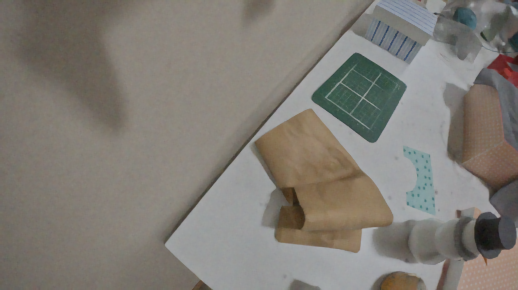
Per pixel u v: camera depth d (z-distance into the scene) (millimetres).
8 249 67
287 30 240
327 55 396
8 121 54
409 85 372
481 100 295
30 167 72
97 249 147
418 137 318
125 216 166
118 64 95
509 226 117
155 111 141
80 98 85
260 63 235
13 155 61
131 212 172
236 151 328
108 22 77
